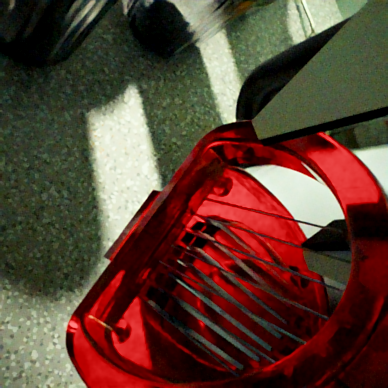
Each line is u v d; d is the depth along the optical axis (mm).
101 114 342
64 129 326
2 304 288
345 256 106
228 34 416
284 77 289
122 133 348
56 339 301
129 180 345
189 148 376
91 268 320
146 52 370
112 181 338
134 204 344
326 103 93
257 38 434
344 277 109
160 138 364
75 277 314
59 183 318
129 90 357
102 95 345
